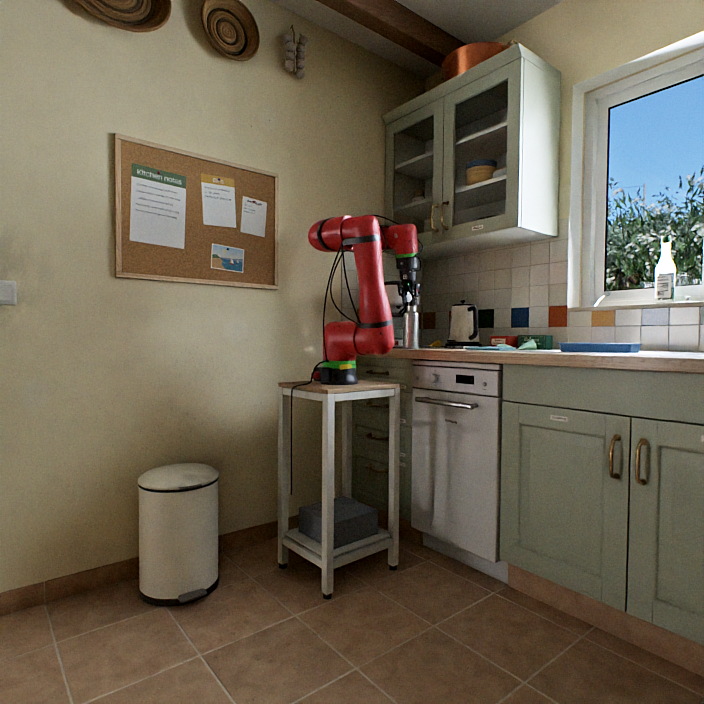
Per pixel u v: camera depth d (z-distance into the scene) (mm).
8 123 1606
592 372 1531
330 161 2431
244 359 2167
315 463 2428
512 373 1757
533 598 1766
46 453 1701
